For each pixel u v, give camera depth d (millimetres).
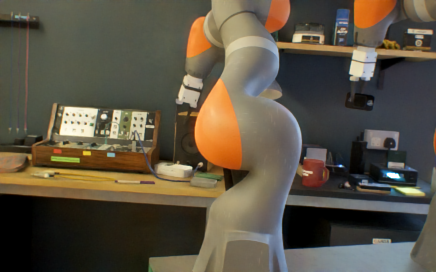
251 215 1007
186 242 2233
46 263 2255
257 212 1007
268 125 987
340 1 2096
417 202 1667
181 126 1893
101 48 2134
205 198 1632
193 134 1886
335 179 1899
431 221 1304
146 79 2147
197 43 1602
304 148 1956
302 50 1909
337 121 2158
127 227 2229
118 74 2146
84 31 2126
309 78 2137
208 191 1591
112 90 2155
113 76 2148
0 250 1821
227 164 1027
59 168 1794
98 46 2133
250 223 1005
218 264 1013
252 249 958
